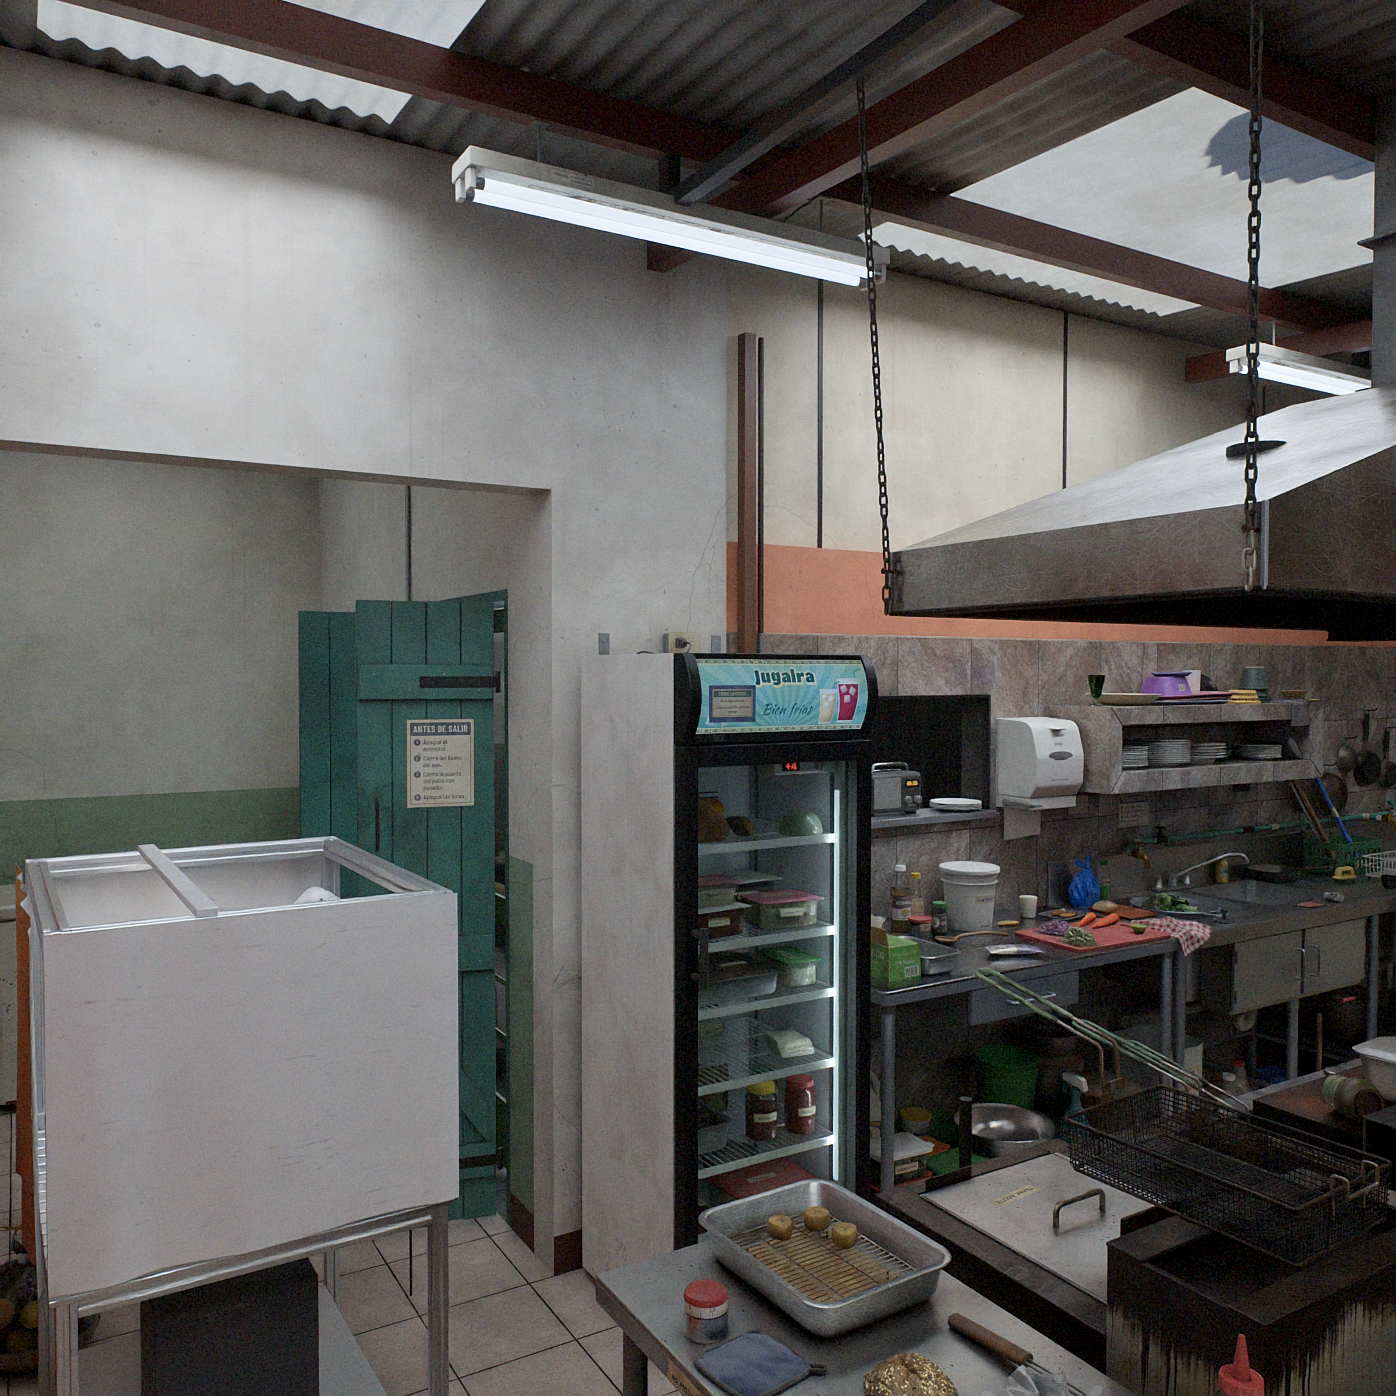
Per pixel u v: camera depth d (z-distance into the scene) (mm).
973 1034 4274
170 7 2276
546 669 3393
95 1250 1876
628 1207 3130
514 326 3273
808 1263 1734
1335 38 2439
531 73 2674
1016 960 3591
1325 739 5425
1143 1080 4168
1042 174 3223
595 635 3427
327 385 3007
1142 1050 2239
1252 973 4144
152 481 5502
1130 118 2871
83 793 5380
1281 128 2915
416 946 2160
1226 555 1593
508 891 3679
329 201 2999
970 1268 1743
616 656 3150
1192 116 2827
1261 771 4668
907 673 4067
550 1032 3402
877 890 4017
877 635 3996
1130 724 4242
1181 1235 1538
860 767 3124
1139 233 3668
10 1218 3763
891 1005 3238
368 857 2647
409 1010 2157
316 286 2987
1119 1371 1507
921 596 2130
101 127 2723
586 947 3341
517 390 3282
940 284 4186
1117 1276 1508
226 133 2866
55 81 2672
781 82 2724
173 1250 1953
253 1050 1998
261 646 5777
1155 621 2521
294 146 2951
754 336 3646
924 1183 1975
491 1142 3709
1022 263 3994
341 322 3022
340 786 4262
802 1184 1873
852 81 2252
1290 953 4263
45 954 1835
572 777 3399
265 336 2925
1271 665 5189
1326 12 2360
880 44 2159
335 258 3010
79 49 2653
